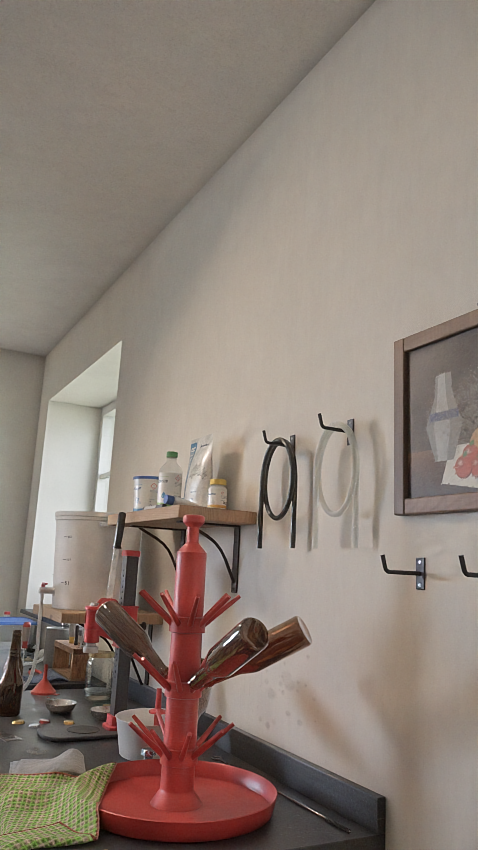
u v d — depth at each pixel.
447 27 1.373
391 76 1.520
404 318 1.362
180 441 2.295
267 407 1.803
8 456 4.353
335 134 1.695
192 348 2.319
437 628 1.169
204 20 1.705
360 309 1.498
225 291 2.145
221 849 1.101
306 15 1.673
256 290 1.956
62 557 2.237
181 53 1.818
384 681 1.265
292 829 1.204
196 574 1.353
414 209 1.383
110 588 1.890
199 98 1.988
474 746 1.067
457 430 1.176
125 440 2.816
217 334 2.153
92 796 1.260
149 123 2.112
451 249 1.272
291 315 1.760
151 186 2.460
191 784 1.284
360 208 1.553
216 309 2.187
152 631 2.275
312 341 1.653
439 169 1.333
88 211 2.658
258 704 1.635
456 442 1.174
